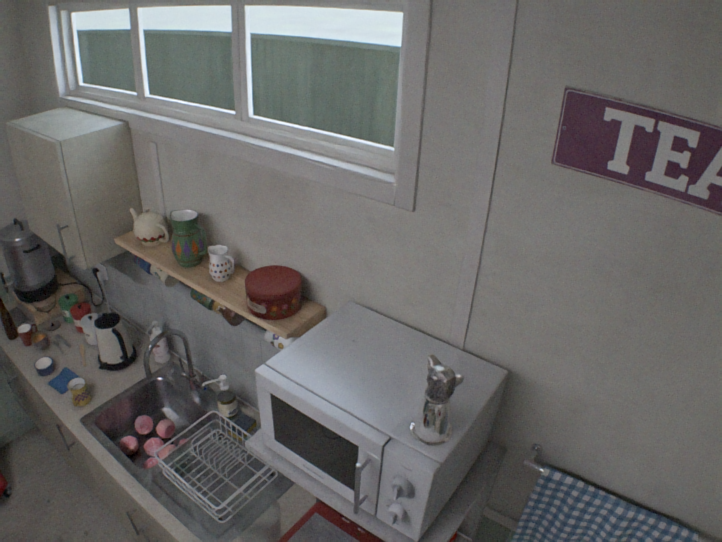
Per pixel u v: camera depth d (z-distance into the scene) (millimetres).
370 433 969
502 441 1269
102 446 1752
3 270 2432
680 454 961
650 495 1045
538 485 1148
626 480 1074
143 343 2293
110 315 2101
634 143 798
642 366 953
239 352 1870
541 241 993
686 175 762
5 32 2026
